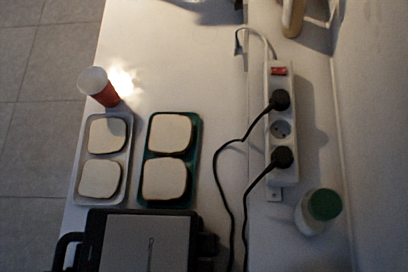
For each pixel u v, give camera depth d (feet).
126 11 3.237
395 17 1.207
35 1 7.633
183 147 2.511
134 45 3.067
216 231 2.343
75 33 7.087
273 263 1.792
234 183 2.450
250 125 2.107
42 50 7.048
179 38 3.019
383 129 1.328
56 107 6.451
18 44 7.216
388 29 1.271
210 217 2.385
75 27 7.150
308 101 2.109
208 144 2.595
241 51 2.552
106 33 3.171
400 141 1.174
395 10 1.207
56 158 6.036
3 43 7.294
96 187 2.547
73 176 2.667
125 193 2.548
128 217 2.112
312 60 2.213
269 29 2.356
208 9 3.094
